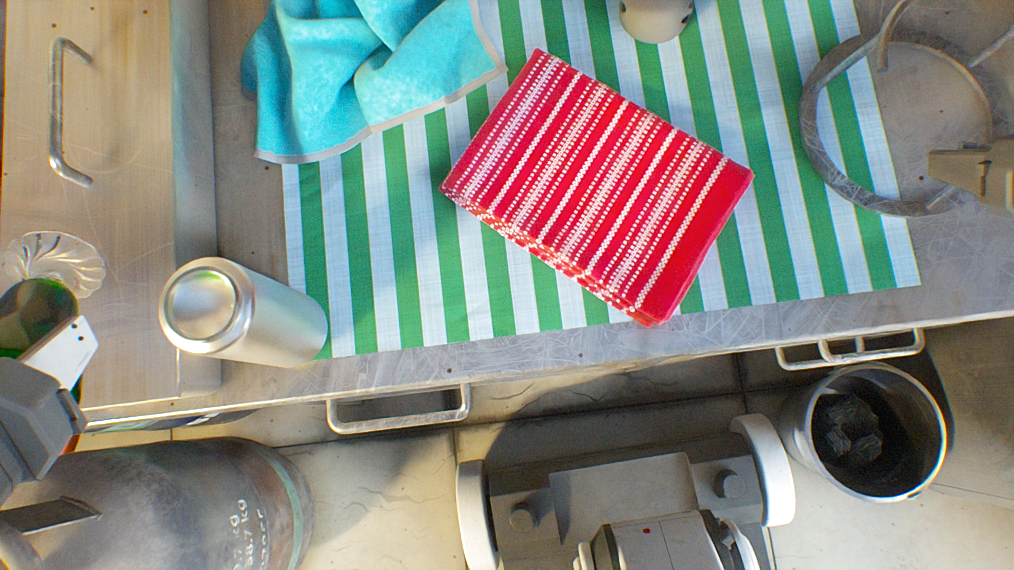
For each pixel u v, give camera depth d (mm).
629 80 622
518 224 583
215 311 443
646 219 585
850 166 594
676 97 616
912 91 604
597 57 629
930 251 577
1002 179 426
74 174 527
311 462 1390
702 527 739
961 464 1103
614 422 1364
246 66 628
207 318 442
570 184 597
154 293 526
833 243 582
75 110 560
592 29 634
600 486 1160
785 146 601
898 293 572
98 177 548
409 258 605
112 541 810
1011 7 613
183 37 603
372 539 1354
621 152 599
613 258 579
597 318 584
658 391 1370
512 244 601
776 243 586
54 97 518
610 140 601
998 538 1278
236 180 632
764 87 613
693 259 565
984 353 1009
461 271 599
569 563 1161
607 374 1383
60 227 542
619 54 628
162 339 519
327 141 619
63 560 795
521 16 642
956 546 1281
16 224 545
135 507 835
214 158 637
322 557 1354
